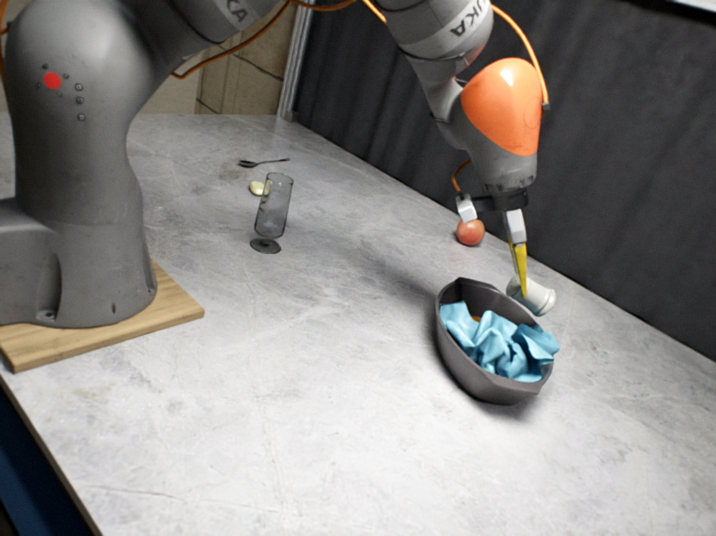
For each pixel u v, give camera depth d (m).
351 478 0.757
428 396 0.949
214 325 0.956
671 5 1.284
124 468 0.678
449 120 0.935
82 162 0.727
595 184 1.461
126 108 0.726
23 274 0.791
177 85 2.552
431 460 0.825
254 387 0.855
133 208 0.837
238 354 0.909
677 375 1.249
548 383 1.082
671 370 1.261
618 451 0.963
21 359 0.758
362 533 0.690
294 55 2.026
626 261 1.452
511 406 0.988
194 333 0.924
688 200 1.332
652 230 1.398
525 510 0.793
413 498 0.757
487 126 0.874
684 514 0.876
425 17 0.729
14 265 0.779
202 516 0.652
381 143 1.905
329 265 1.247
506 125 0.864
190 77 2.578
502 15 0.894
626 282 1.460
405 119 1.817
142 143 1.551
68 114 0.680
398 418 0.883
